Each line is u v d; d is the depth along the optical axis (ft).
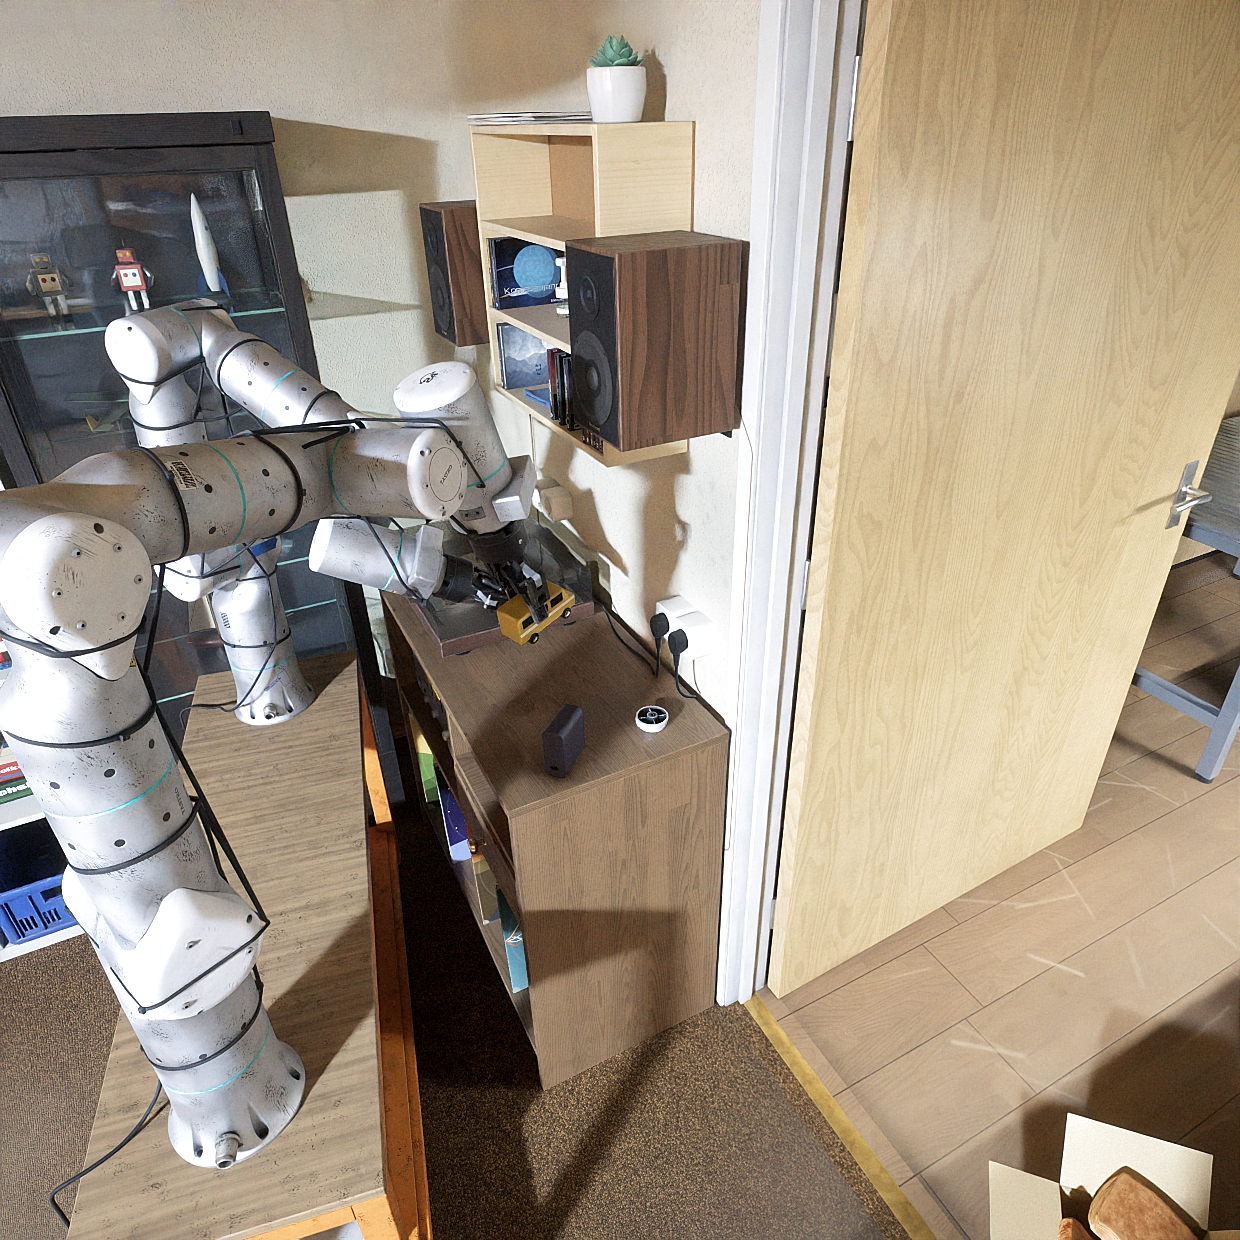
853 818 5.675
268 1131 3.346
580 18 4.559
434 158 6.780
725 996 6.206
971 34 3.453
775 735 5.106
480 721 5.099
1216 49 4.185
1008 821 6.883
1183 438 5.628
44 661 2.069
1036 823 7.171
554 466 6.587
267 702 5.630
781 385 3.964
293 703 5.727
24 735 2.120
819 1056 5.916
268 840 4.748
